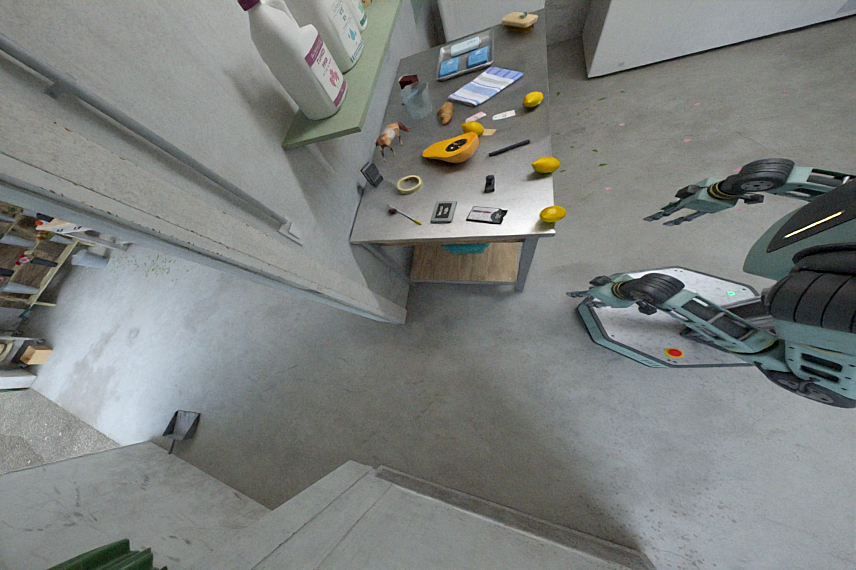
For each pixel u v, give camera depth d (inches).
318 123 29.18
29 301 158.49
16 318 173.64
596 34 70.16
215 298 104.57
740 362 36.91
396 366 65.25
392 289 62.13
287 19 21.76
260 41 22.17
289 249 31.40
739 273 47.93
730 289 40.41
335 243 40.76
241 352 87.24
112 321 128.53
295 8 26.08
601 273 56.40
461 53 52.21
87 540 47.73
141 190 18.53
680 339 40.26
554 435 48.57
